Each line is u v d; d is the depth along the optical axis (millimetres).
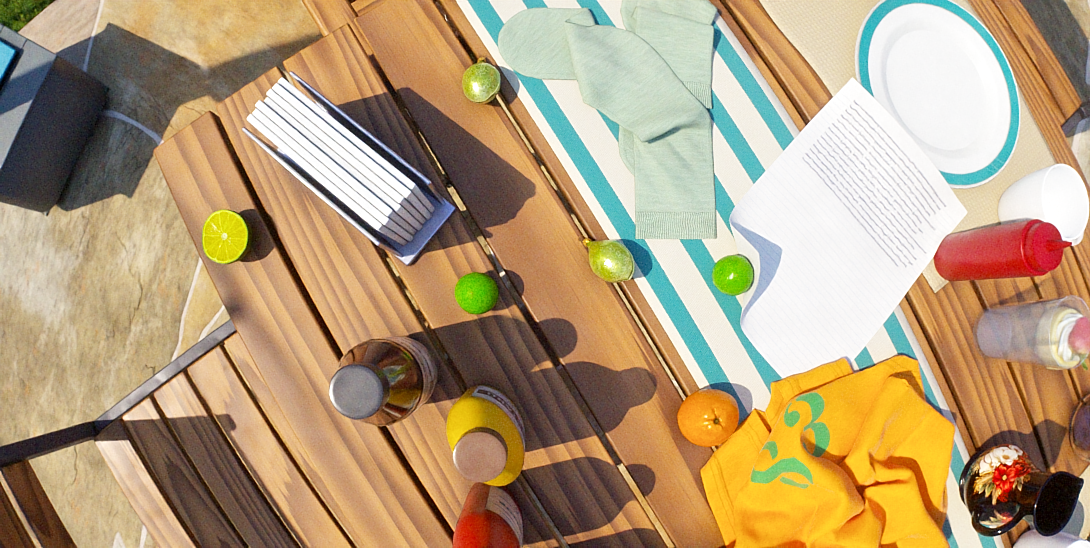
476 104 701
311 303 697
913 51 702
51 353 1411
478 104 701
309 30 1482
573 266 685
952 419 665
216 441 961
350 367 478
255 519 950
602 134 696
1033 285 681
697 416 624
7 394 1400
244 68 1475
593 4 711
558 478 665
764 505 640
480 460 481
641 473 665
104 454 958
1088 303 677
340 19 795
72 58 1485
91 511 1373
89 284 1427
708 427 617
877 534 585
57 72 1202
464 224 689
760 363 673
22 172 1225
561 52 702
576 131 697
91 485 1380
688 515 660
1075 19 1494
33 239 1439
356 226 570
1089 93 1470
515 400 672
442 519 675
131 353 1411
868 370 656
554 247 687
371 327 680
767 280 681
